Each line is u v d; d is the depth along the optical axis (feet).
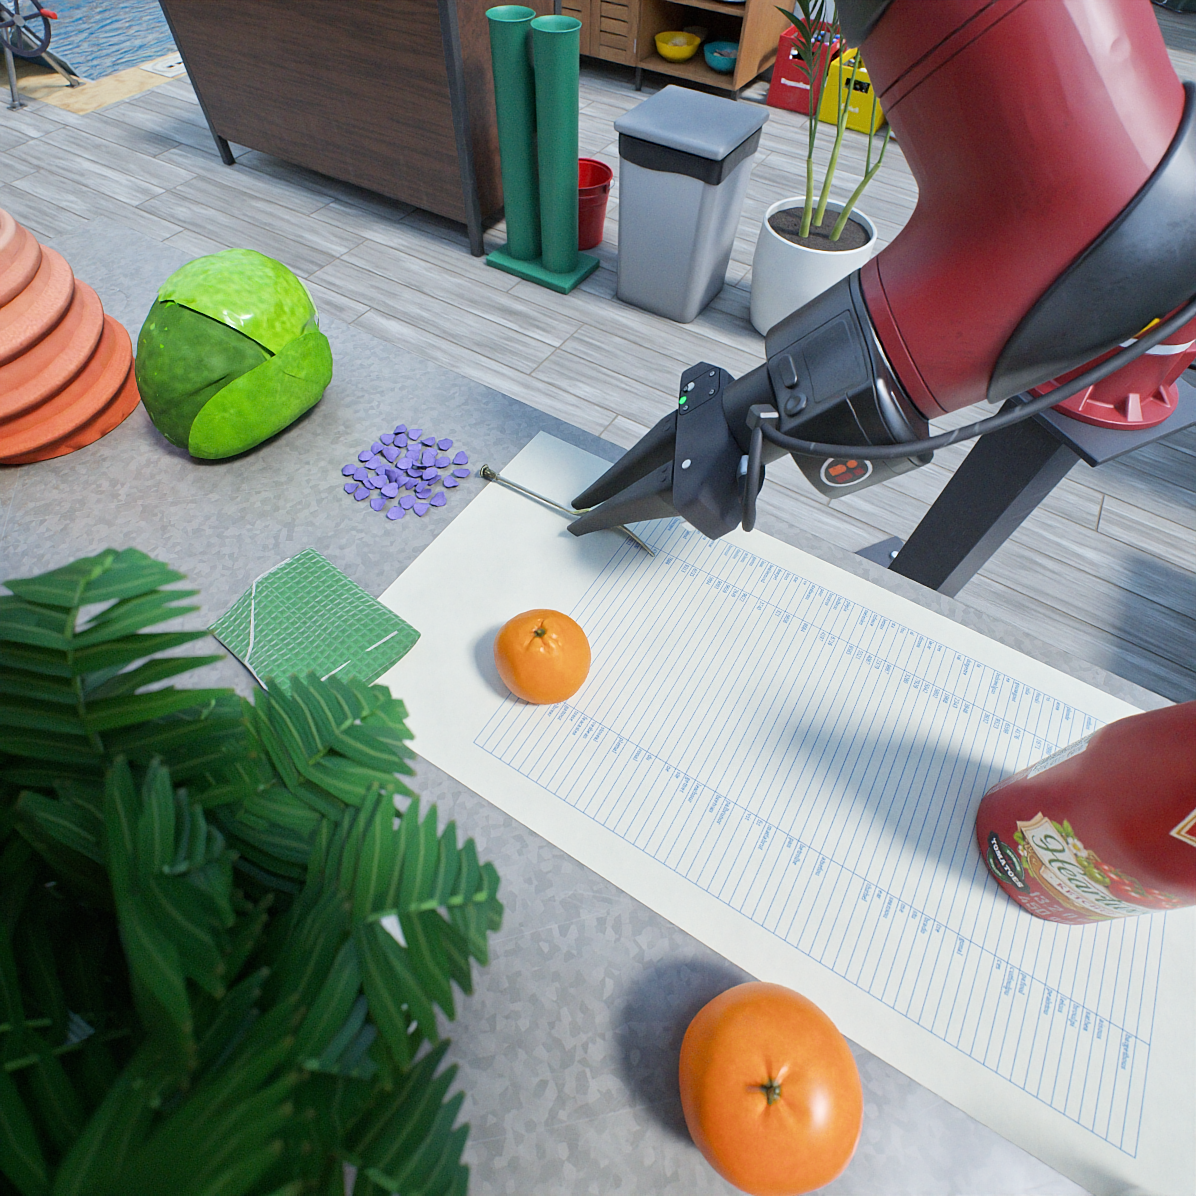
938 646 1.374
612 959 1.039
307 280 6.681
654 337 6.245
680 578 1.457
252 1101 0.361
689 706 1.285
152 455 1.637
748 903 1.087
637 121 5.186
